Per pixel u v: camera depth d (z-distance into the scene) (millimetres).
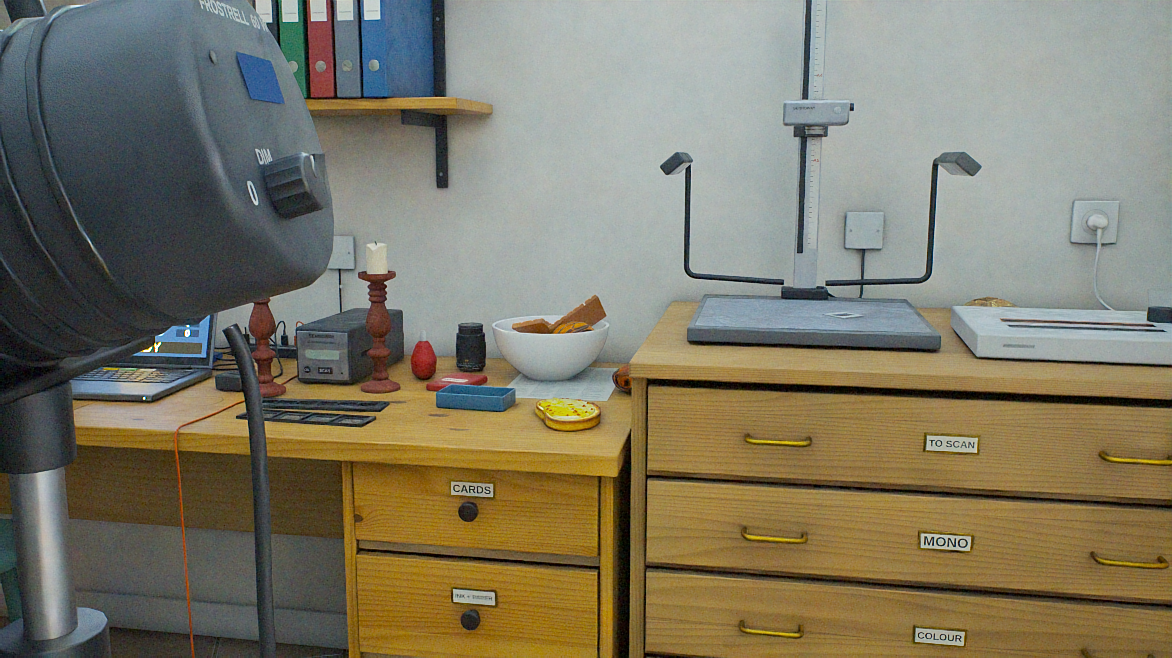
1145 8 1913
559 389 1950
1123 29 1926
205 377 2034
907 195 2048
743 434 1521
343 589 2437
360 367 2013
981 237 2034
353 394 1911
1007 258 2032
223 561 2488
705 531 1557
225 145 305
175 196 303
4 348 337
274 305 2350
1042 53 1959
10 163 301
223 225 309
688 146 2114
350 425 1679
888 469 1489
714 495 1545
